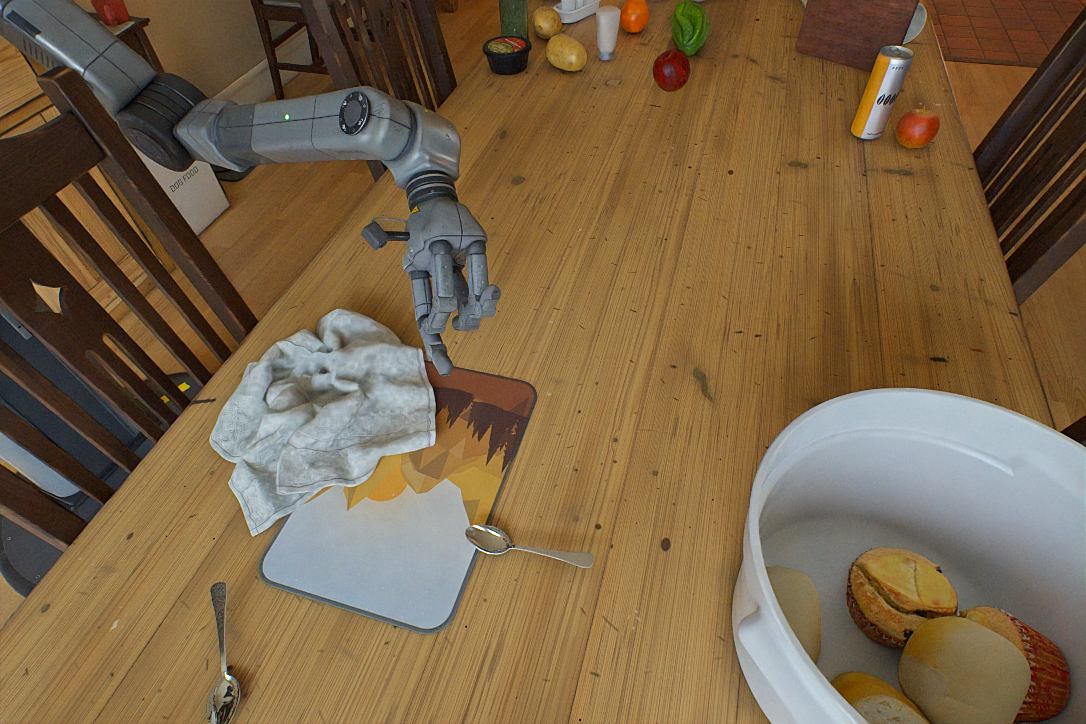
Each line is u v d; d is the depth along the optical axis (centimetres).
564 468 71.9
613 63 144.8
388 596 62.4
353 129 64.9
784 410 76.1
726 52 146.4
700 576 62.7
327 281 96.1
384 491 70.5
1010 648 44.6
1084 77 96.2
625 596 61.7
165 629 61.3
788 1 166.5
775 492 54.5
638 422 75.8
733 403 77.2
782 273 93.1
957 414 52.2
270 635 60.5
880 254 95.1
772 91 132.3
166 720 55.9
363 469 70.9
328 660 58.8
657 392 78.8
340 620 61.2
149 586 64.3
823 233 99.1
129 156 77.9
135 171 78.8
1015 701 43.1
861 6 130.3
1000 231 107.1
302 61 329.4
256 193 252.1
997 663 43.7
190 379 150.2
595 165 115.4
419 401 78.0
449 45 345.5
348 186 252.8
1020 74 294.9
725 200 106.3
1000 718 43.1
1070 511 49.2
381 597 62.4
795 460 53.6
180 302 88.0
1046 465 49.7
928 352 81.5
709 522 66.6
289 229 234.4
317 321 90.1
